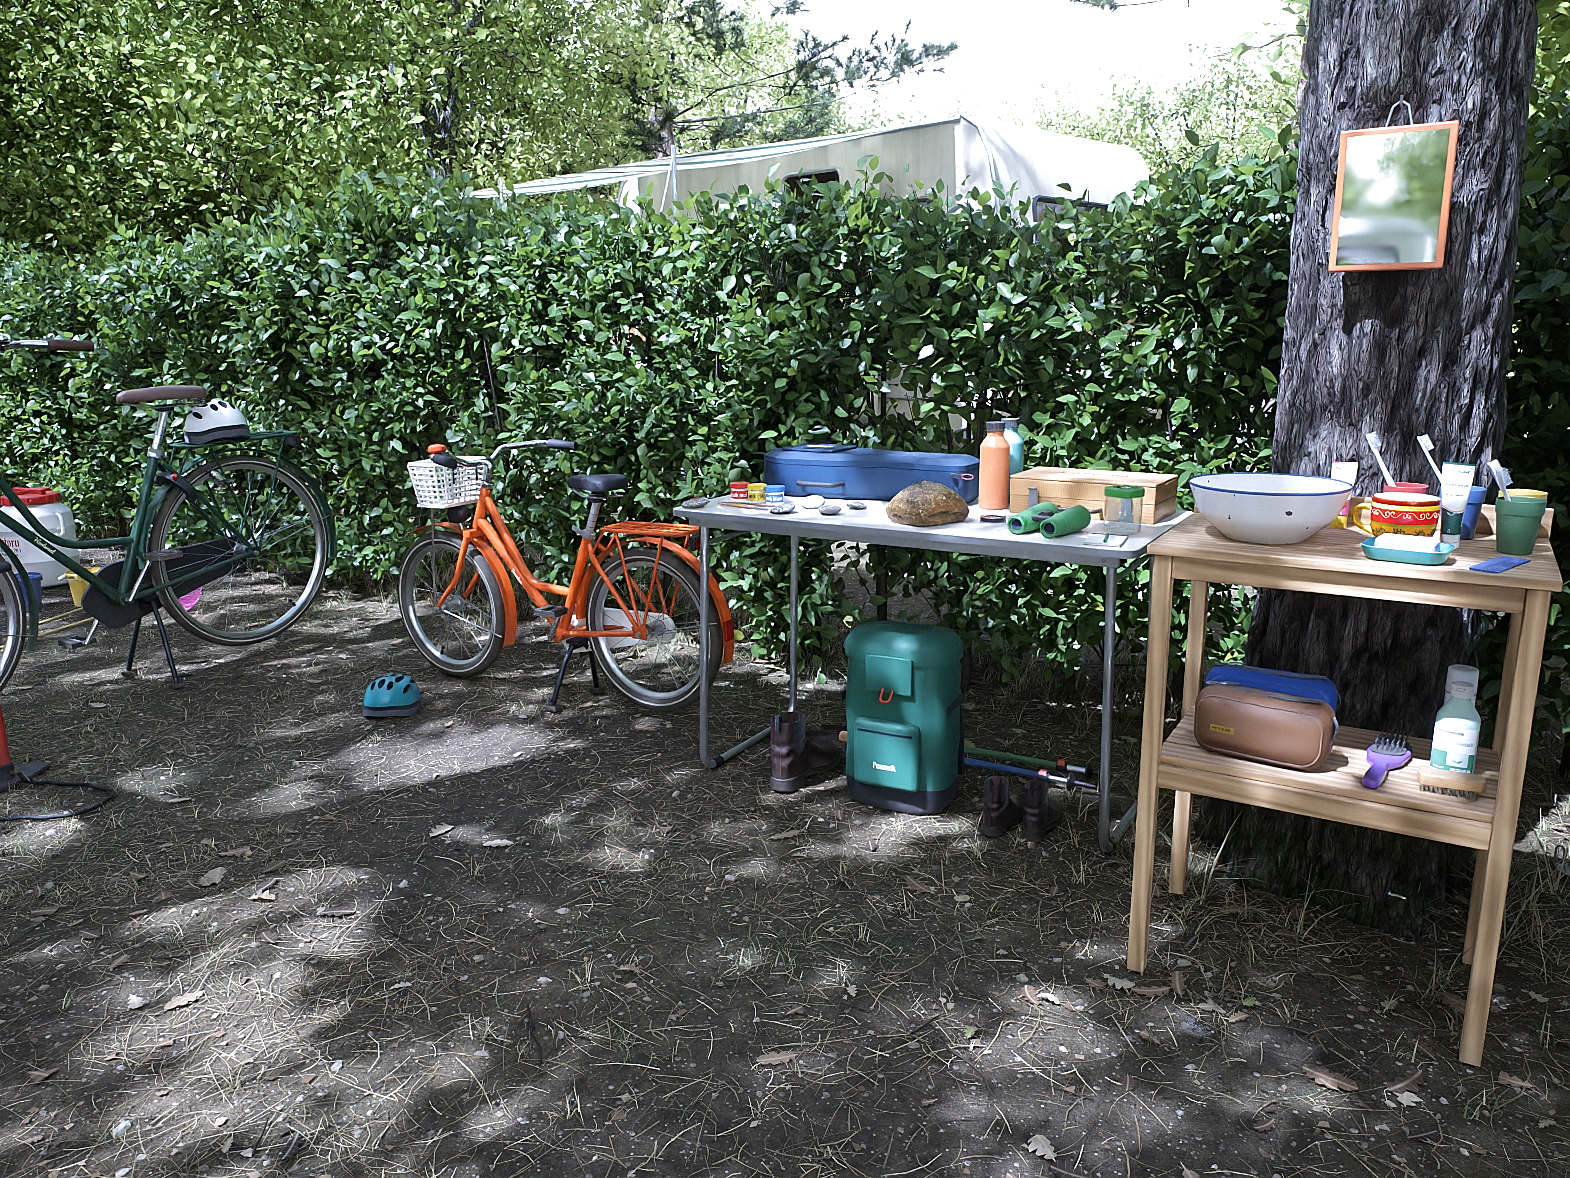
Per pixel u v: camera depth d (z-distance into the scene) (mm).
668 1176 1580
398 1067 1829
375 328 4455
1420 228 1936
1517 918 2164
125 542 3708
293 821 2750
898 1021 1934
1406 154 1925
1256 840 2357
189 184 9362
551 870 2485
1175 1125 1676
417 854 2567
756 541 3789
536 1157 1626
